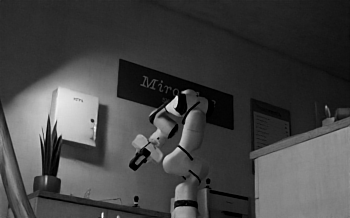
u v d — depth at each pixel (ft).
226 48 15.035
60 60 12.016
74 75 12.111
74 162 11.522
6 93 11.086
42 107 11.459
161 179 12.635
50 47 11.964
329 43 15.652
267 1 13.835
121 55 12.983
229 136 14.187
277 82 15.829
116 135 12.290
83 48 12.440
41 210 9.333
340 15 14.287
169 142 13.058
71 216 9.614
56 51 12.022
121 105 12.589
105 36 12.876
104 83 12.496
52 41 12.034
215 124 13.976
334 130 5.633
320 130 5.784
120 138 12.327
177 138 13.225
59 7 12.380
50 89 11.682
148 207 12.229
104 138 12.095
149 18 13.789
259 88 15.328
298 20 14.598
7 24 11.523
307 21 14.625
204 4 14.054
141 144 11.221
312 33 15.183
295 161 5.980
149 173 12.498
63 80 11.921
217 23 14.876
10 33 11.506
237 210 11.802
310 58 16.516
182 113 10.025
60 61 12.009
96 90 12.325
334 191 5.458
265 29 15.081
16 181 2.229
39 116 11.363
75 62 12.218
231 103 14.490
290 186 5.953
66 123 11.352
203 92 14.043
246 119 14.702
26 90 11.358
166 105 10.858
